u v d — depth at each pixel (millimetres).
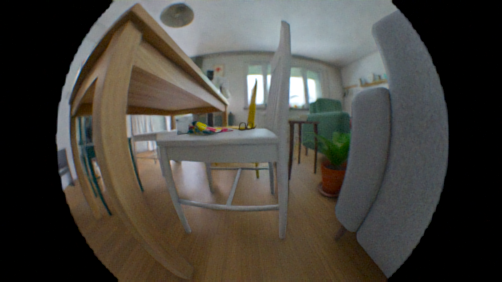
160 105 868
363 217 175
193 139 307
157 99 656
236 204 640
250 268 235
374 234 108
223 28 1535
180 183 847
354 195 226
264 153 320
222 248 324
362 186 204
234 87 2762
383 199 128
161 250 125
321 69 2813
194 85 468
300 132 1189
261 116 2793
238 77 2728
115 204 85
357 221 188
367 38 961
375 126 173
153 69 191
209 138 309
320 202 578
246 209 351
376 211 137
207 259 257
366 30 768
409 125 78
